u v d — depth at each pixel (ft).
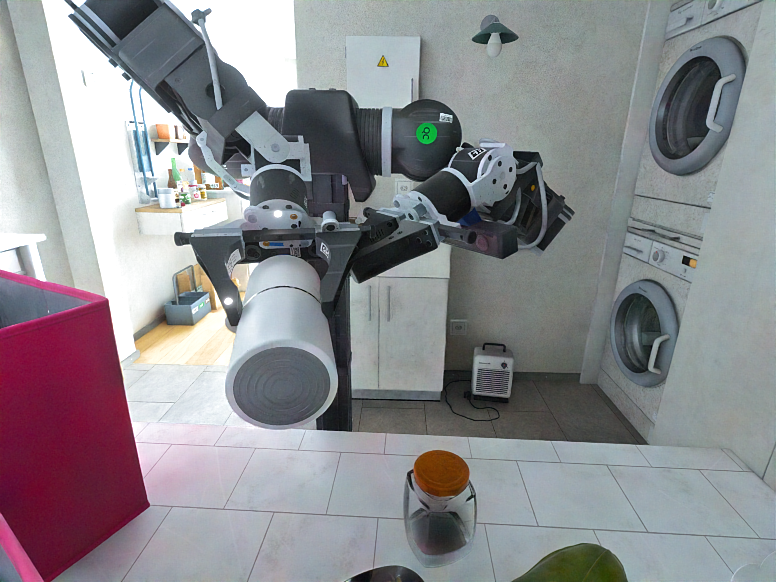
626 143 5.999
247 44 14.611
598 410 6.520
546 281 6.804
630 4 5.556
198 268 11.131
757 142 3.695
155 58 1.339
